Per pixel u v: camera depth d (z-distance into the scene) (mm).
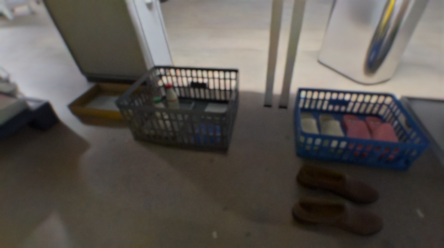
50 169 923
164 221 718
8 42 2528
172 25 2737
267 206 742
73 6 1201
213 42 2143
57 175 896
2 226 722
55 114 1165
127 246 661
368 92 1014
